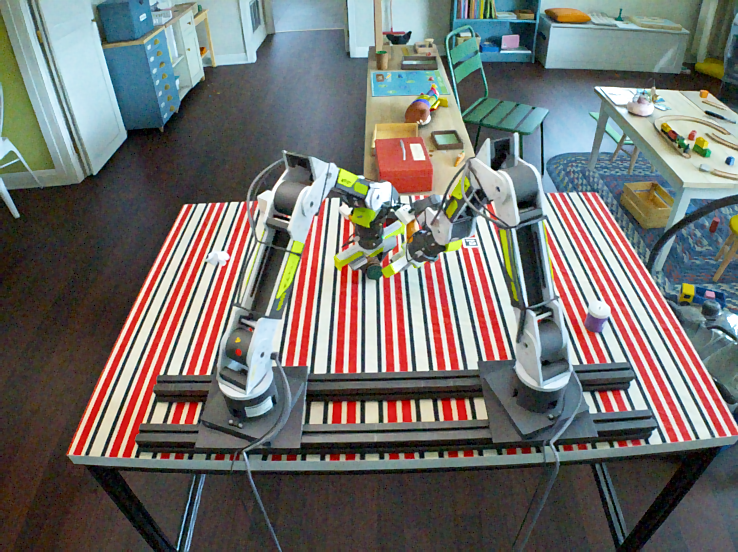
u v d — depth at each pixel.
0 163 3.396
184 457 0.908
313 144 3.771
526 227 0.848
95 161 3.549
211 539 1.578
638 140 2.643
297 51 5.732
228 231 1.466
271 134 3.944
